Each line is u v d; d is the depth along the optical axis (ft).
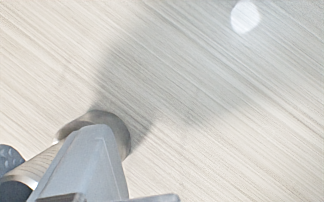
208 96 0.460
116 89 0.487
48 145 0.531
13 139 0.543
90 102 0.500
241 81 0.446
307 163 0.450
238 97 0.451
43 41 0.496
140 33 0.462
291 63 0.428
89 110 0.503
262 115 0.449
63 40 0.489
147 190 0.510
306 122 0.439
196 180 0.489
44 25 0.490
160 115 0.480
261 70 0.438
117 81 0.484
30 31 0.497
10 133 0.542
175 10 0.445
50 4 0.481
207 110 0.464
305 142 0.445
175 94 0.469
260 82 0.441
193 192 0.494
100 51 0.480
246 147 0.463
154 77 0.471
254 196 0.475
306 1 0.409
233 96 0.452
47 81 0.508
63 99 0.509
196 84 0.460
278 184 0.464
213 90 0.457
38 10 0.487
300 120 0.440
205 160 0.480
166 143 0.487
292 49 0.424
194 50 0.451
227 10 0.431
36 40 0.498
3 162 0.350
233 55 0.441
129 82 0.480
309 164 0.450
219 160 0.476
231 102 0.455
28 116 0.528
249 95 0.448
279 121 0.446
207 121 0.467
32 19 0.492
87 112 0.504
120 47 0.472
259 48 0.432
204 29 0.442
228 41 0.439
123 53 0.473
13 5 0.494
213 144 0.473
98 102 0.497
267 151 0.458
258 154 0.462
